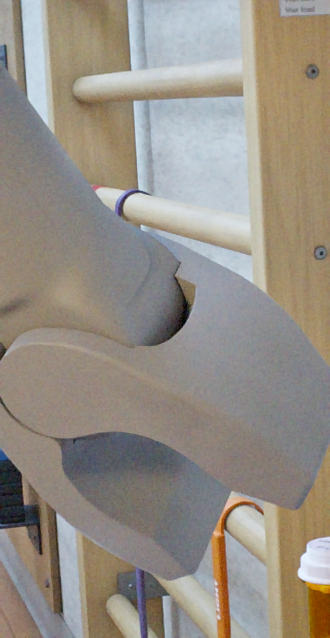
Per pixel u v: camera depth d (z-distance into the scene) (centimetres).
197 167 187.6
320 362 59.7
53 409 56.2
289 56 119.7
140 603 188.3
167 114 199.1
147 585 215.8
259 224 121.6
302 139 120.9
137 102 214.3
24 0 295.5
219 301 58.4
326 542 94.5
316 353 59.8
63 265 54.9
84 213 55.6
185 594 170.8
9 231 54.1
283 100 120.1
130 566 215.2
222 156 176.9
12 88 54.9
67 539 303.9
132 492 60.0
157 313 57.0
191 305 59.2
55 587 316.4
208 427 54.5
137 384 54.3
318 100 120.8
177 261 59.3
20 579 372.8
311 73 120.0
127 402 54.9
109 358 54.1
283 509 124.6
